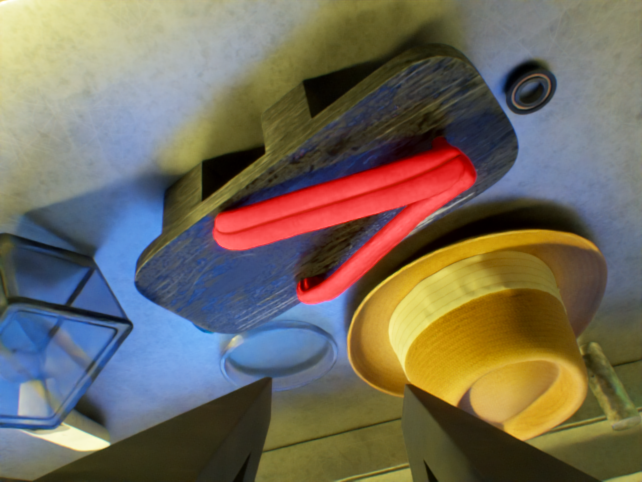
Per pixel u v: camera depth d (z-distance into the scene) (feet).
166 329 1.658
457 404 1.529
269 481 2.298
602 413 2.226
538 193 1.497
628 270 1.839
